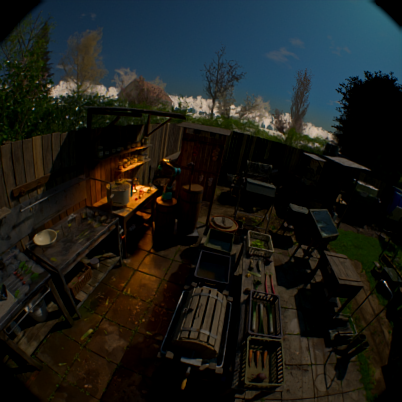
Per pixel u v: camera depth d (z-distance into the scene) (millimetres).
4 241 1117
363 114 11103
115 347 1507
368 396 897
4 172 1049
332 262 2513
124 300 2104
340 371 1380
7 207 1141
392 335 1690
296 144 9075
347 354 1526
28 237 1447
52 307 1445
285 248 3855
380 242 4829
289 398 1175
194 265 2409
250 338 1220
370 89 10889
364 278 3127
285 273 3122
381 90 10421
